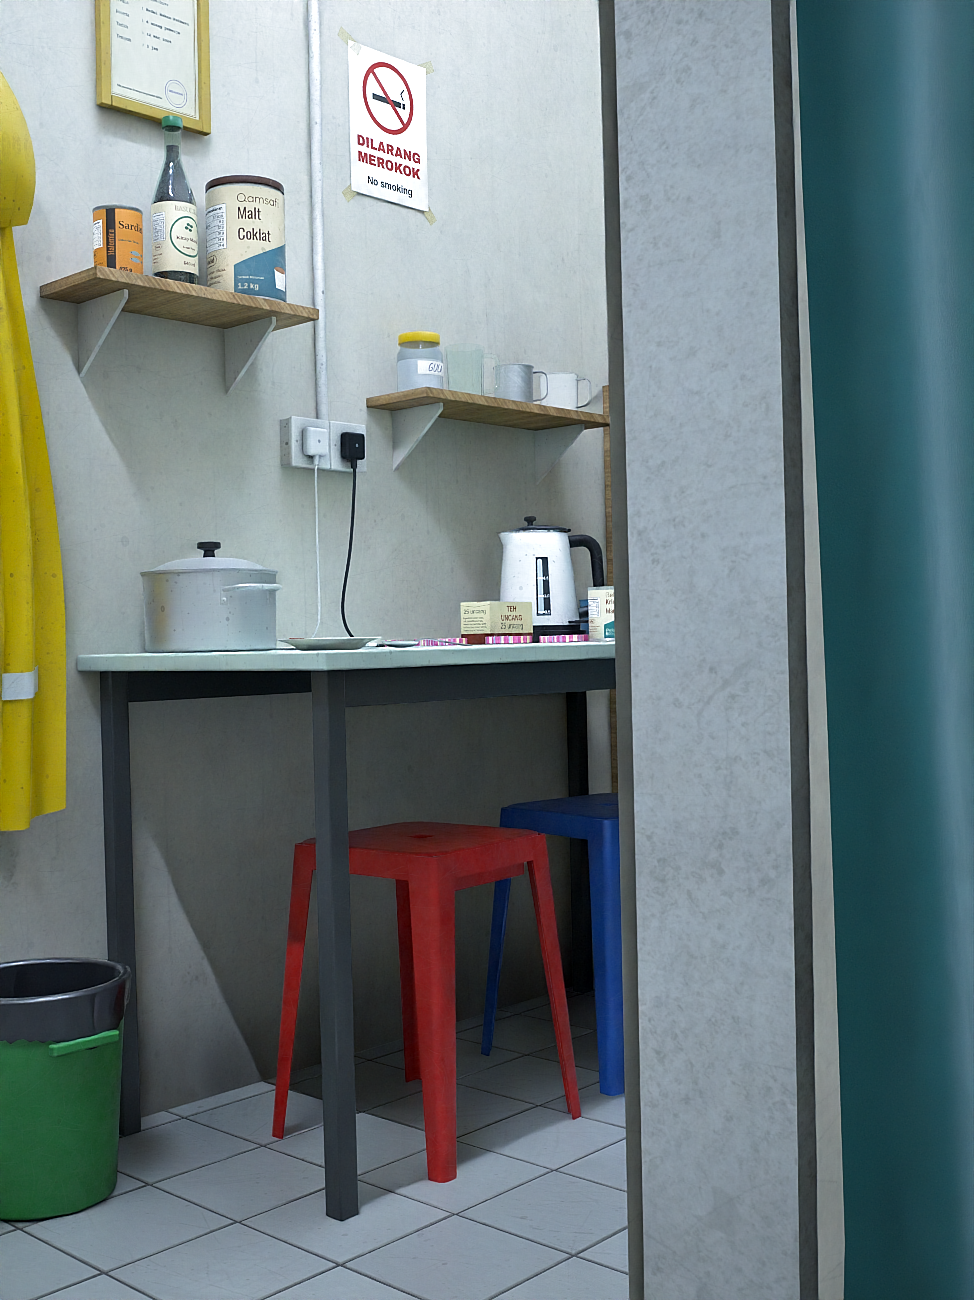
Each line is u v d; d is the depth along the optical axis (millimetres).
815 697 597
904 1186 545
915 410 529
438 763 2774
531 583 2682
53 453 2170
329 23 2590
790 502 601
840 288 545
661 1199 648
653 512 643
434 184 2786
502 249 2930
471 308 2859
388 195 2691
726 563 618
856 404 544
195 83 2361
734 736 617
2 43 2113
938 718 522
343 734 1856
